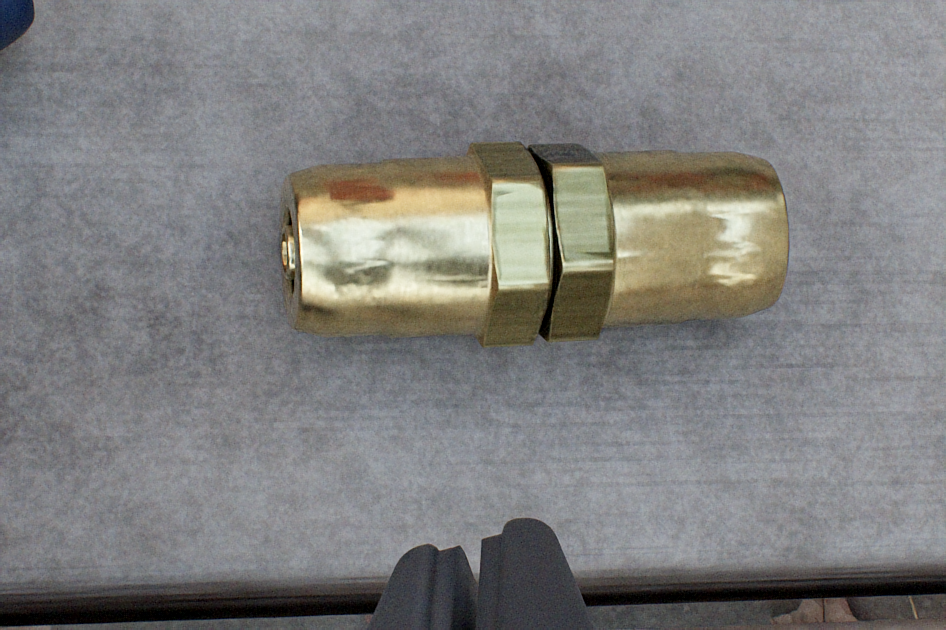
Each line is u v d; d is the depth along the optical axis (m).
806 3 0.185
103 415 0.169
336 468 0.172
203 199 0.173
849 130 0.184
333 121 0.176
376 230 0.163
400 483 0.172
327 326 0.165
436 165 0.166
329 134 0.176
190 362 0.171
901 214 0.184
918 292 0.183
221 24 0.176
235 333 0.172
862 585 0.189
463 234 0.163
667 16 0.183
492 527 0.173
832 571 0.180
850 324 0.181
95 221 0.171
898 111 0.185
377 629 0.101
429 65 0.178
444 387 0.174
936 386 0.182
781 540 0.177
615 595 0.187
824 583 0.182
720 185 0.169
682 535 0.176
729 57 0.183
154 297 0.171
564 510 0.174
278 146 0.175
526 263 0.164
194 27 0.175
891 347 0.182
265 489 0.170
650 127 0.181
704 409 0.178
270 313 0.173
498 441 0.174
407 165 0.166
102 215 0.172
